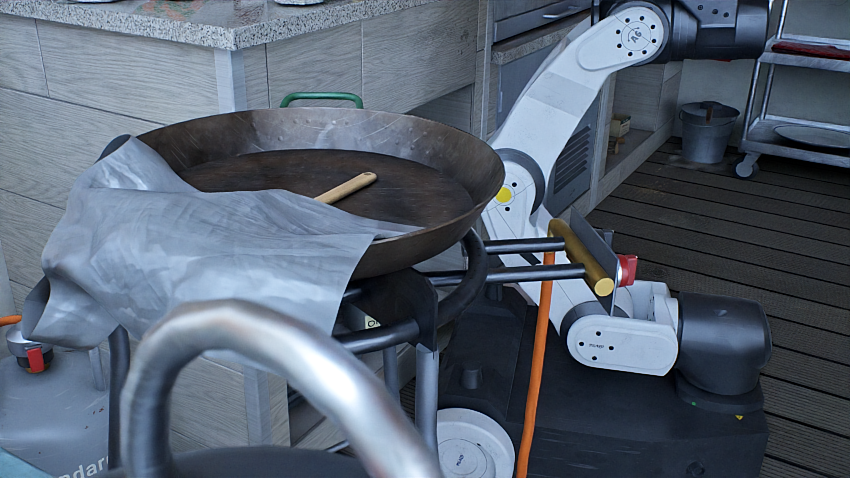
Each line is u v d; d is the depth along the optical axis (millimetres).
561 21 2243
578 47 1330
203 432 1516
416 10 1547
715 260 2532
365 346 702
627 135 3367
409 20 1534
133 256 632
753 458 1506
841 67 2842
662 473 1490
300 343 76
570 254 923
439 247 724
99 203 700
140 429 98
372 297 776
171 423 1561
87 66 1309
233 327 79
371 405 73
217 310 81
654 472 1487
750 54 1325
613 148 3133
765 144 3066
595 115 2662
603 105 2700
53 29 1320
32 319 766
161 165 792
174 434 1571
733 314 1520
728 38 1304
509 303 1818
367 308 789
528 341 1754
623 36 1304
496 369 1615
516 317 1800
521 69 2049
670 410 1540
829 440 1737
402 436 73
